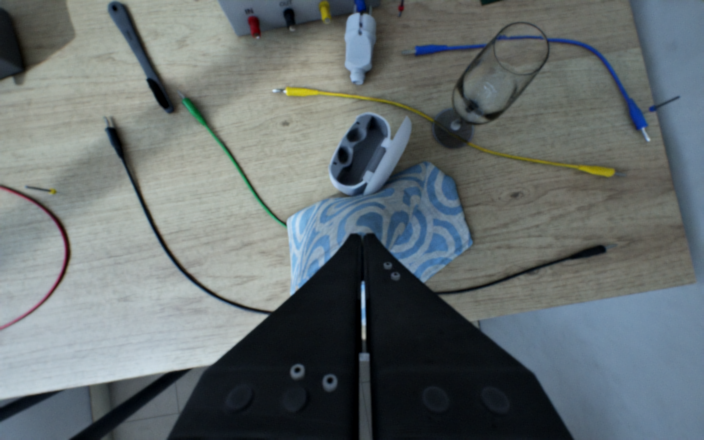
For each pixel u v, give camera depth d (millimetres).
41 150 337
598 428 569
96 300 326
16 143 338
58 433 952
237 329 322
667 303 402
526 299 322
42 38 346
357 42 313
